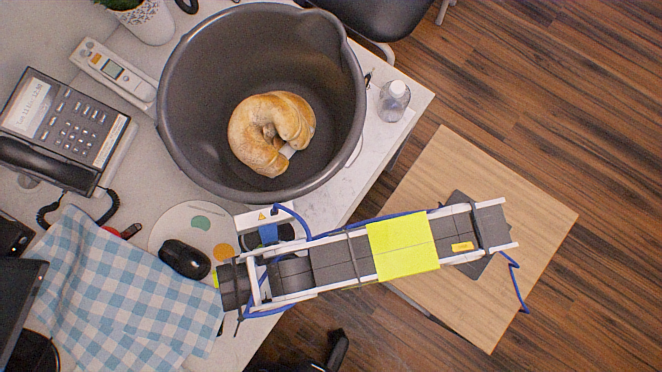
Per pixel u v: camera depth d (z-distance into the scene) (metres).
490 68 1.794
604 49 1.799
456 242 0.559
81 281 0.910
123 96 0.962
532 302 1.646
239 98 1.001
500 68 1.793
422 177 1.034
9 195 0.997
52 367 0.926
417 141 1.750
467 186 1.029
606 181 1.713
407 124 1.007
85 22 0.975
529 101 1.769
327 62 0.857
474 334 0.976
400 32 1.338
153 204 0.989
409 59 1.805
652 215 1.690
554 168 1.724
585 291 1.649
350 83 0.799
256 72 0.961
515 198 1.023
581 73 1.784
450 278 0.996
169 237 0.974
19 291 0.840
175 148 0.755
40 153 0.896
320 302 1.657
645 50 1.795
